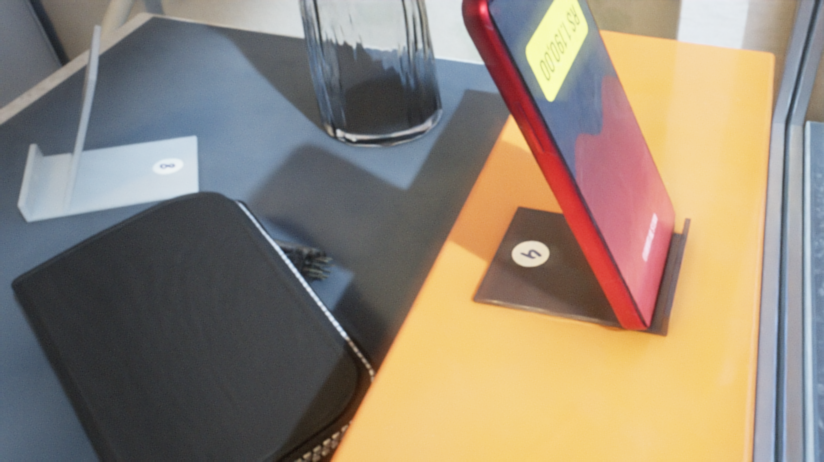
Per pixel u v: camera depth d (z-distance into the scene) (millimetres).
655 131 452
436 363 325
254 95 629
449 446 299
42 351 448
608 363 330
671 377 327
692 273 371
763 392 459
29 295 424
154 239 442
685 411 316
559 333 340
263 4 873
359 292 488
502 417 308
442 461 294
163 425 370
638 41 526
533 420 308
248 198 543
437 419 306
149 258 433
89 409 379
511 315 345
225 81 640
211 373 385
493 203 398
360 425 303
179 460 359
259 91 633
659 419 312
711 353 337
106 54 655
